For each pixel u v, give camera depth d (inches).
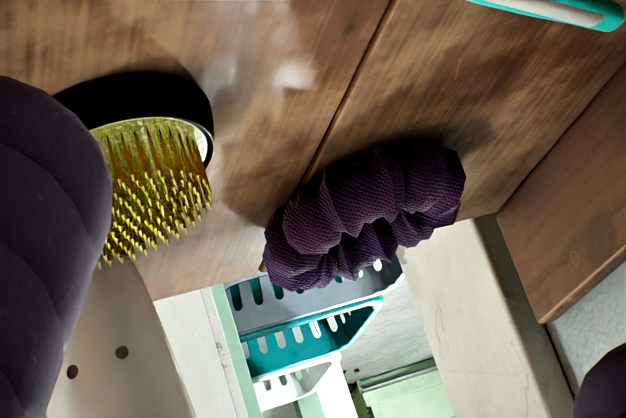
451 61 15.20
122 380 15.49
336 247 18.32
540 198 20.43
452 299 24.07
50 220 2.22
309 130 15.44
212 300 67.79
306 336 105.71
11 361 1.99
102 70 12.09
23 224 2.15
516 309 22.06
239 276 19.69
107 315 15.90
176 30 11.94
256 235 18.23
